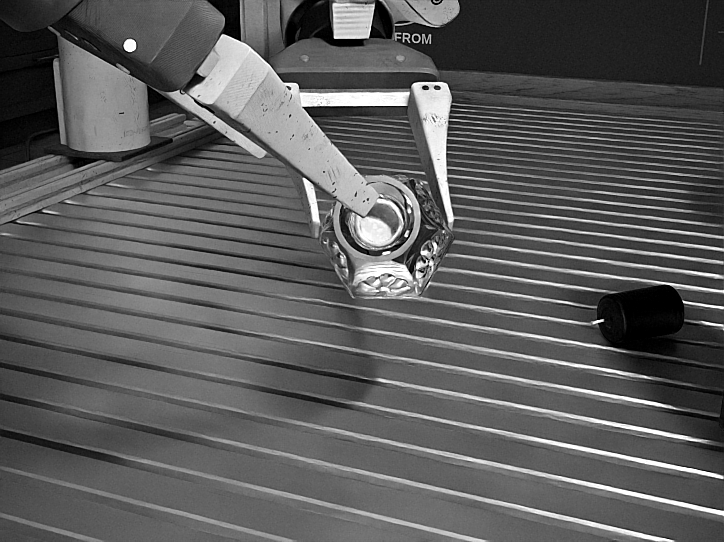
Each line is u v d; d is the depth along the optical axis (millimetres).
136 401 643
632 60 1591
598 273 862
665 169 1186
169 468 571
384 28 719
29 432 607
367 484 554
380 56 648
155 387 661
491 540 506
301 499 542
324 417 624
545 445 600
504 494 545
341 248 535
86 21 365
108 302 798
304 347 720
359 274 533
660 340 733
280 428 611
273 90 391
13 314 783
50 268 869
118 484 553
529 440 603
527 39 1646
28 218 1002
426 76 646
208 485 564
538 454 584
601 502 538
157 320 765
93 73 1116
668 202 1060
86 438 600
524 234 960
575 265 880
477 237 951
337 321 764
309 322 769
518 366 692
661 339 743
